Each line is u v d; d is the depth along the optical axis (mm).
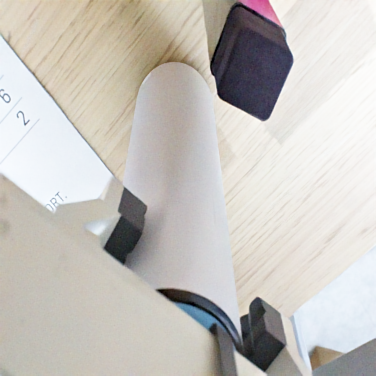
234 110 277
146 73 266
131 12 252
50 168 289
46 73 265
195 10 252
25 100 270
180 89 233
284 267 327
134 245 139
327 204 306
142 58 262
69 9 250
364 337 1620
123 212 137
